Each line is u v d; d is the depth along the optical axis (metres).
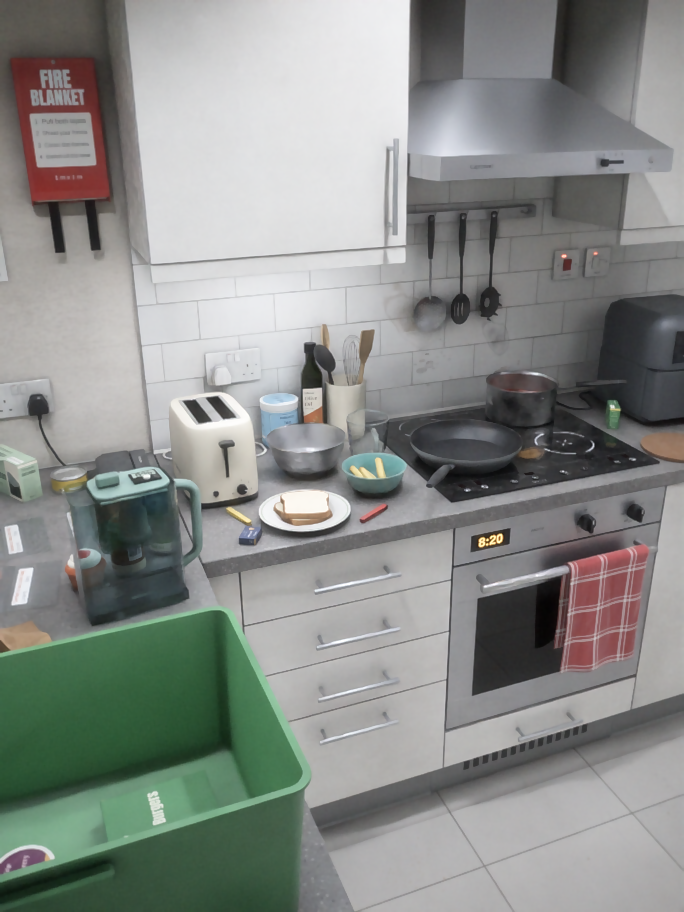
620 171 1.831
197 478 1.831
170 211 1.661
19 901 0.714
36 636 1.385
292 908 0.888
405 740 2.060
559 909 1.929
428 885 1.995
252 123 1.655
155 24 1.528
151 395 2.108
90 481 1.432
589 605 2.022
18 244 1.875
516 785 2.286
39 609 1.494
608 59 2.018
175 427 1.893
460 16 1.842
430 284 2.241
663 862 2.044
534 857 2.065
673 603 2.238
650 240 2.115
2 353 1.949
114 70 1.754
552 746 2.377
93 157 1.823
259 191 1.710
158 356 2.078
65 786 1.093
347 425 2.206
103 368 2.049
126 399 2.099
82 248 1.928
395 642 1.928
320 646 1.800
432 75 2.003
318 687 1.894
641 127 1.980
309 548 1.721
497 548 1.935
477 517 1.853
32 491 1.910
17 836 1.020
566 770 2.335
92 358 2.030
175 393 2.129
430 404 2.421
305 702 1.897
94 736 1.088
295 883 0.873
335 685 1.911
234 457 1.836
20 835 1.022
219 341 2.121
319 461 1.950
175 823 0.768
